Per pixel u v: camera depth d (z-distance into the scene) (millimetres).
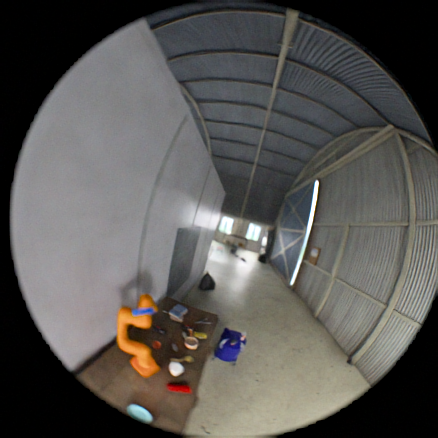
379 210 1293
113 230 505
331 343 1136
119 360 263
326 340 1254
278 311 2337
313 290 2707
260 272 4924
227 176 7473
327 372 538
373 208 1456
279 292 3355
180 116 724
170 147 781
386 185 1103
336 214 2686
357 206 1932
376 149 1241
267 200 7922
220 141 5378
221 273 3908
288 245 5124
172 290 1493
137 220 689
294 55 616
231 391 514
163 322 813
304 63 720
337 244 2392
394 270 713
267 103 2620
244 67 1334
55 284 135
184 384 307
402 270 532
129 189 560
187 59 1069
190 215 1590
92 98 136
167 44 490
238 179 7344
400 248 701
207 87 2321
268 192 7518
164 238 1086
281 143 4497
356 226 1889
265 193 7622
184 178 1158
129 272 669
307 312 2319
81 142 202
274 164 5892
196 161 1286
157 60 249
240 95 2554
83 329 202
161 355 480
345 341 958
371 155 1423
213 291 2711
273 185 7073
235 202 8522
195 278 2772
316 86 1205
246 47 707
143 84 307
